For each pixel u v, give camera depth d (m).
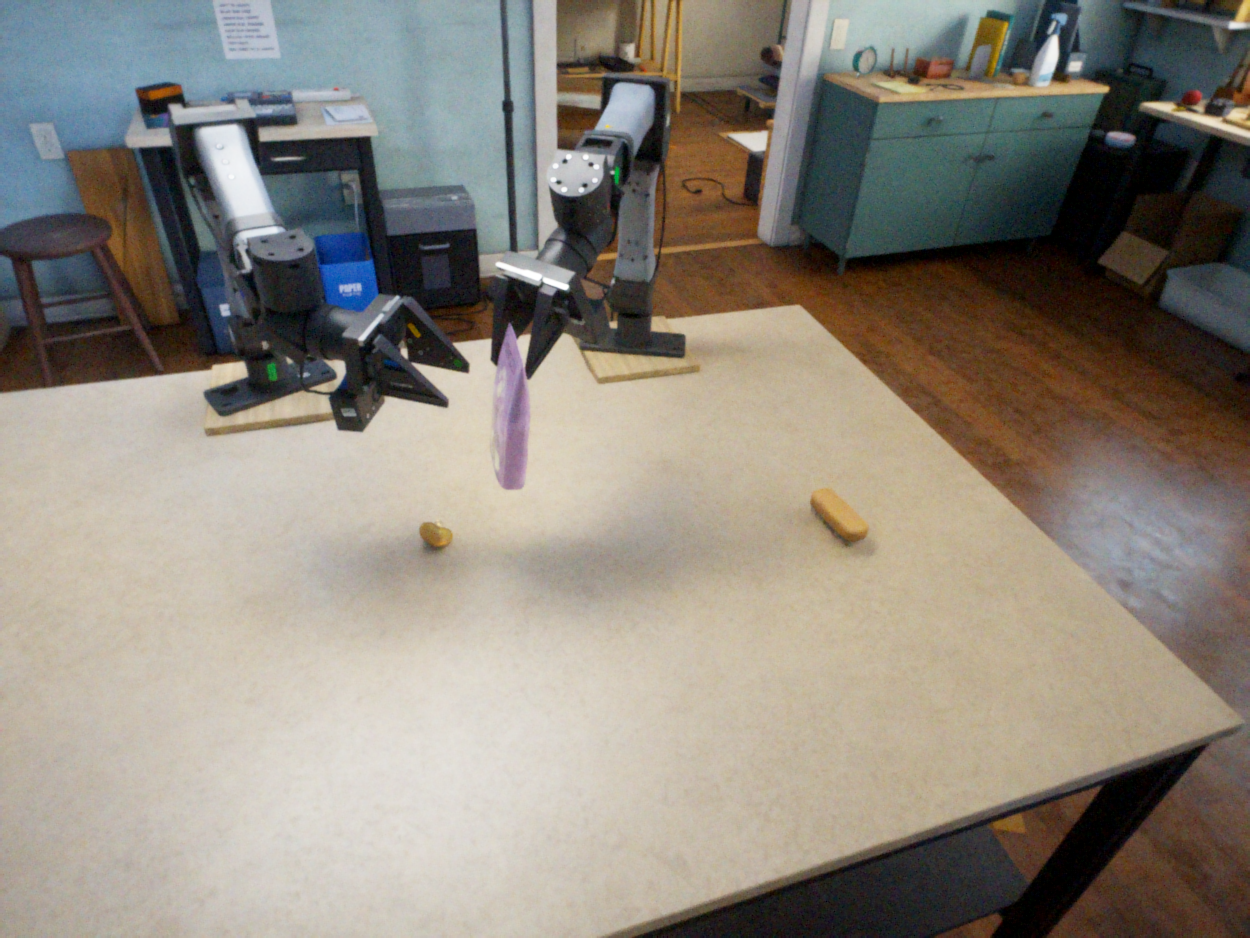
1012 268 3.757
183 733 0.797
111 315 2.959
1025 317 3.347
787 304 3.333
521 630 0.923
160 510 1.054
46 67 2.496
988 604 0.993
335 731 0.808
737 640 0.927
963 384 2.885
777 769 0.798
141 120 2.432
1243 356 3.166
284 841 0.717
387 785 0.764
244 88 2.712
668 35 5.345
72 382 2.612
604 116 1.016
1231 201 3.589
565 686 0.865
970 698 0.879
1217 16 3.457
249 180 0.928
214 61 2.638
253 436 1.192
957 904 1.203
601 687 0.866
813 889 1.210
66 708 0.813
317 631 0.907
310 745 0.794
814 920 1.175
